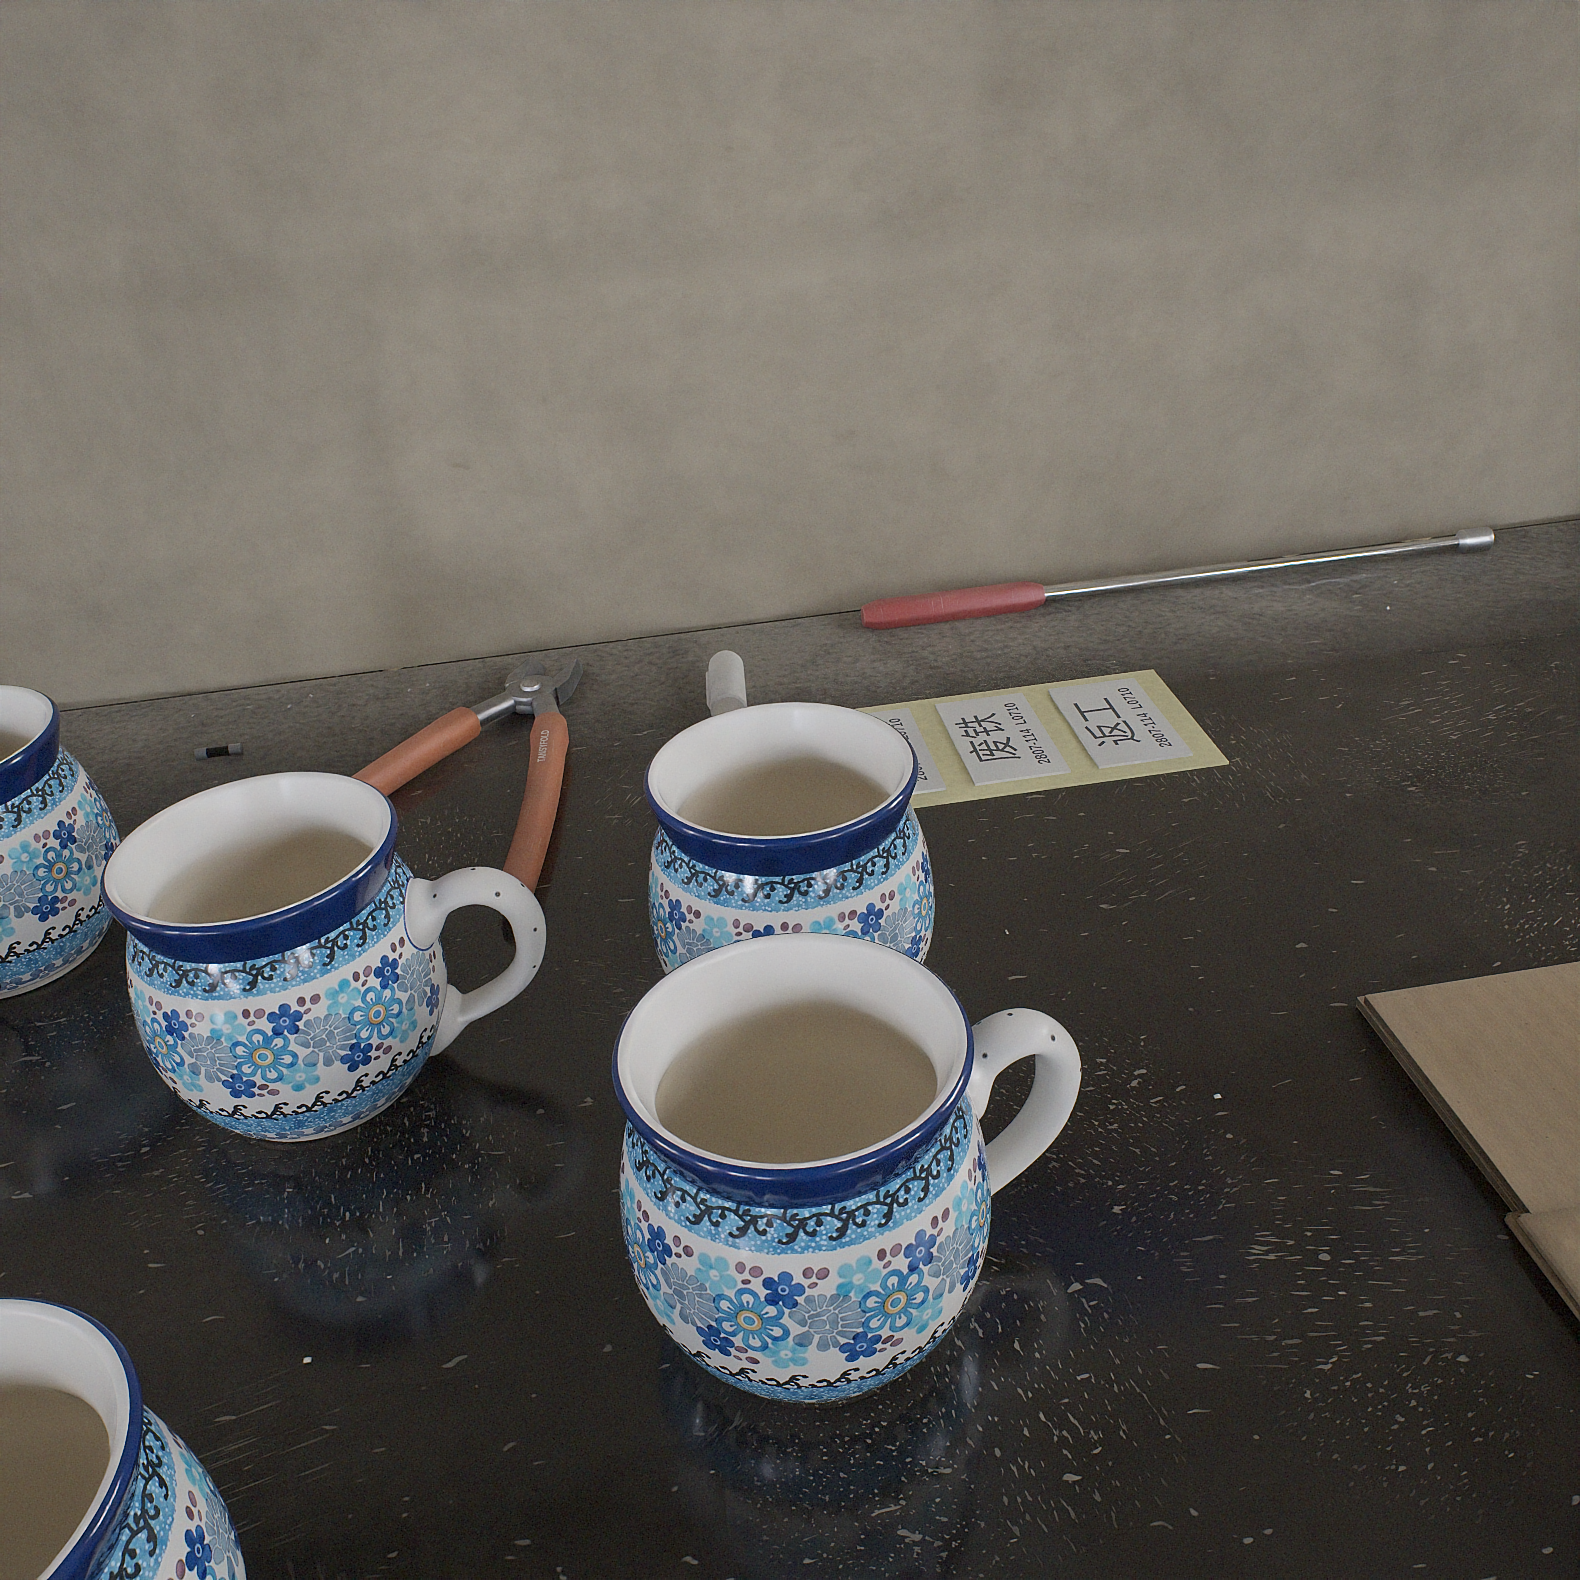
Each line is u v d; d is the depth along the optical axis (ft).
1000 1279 1.258
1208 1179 1.338
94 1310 1.295
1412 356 2.401
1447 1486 1.073
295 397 2.166
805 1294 1.038
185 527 2.240
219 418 2.165
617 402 2.242
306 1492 1.130
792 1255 1.029
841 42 2.032
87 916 1.683
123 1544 0.844
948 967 1.624
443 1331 1.251
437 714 2.225
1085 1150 1.378
